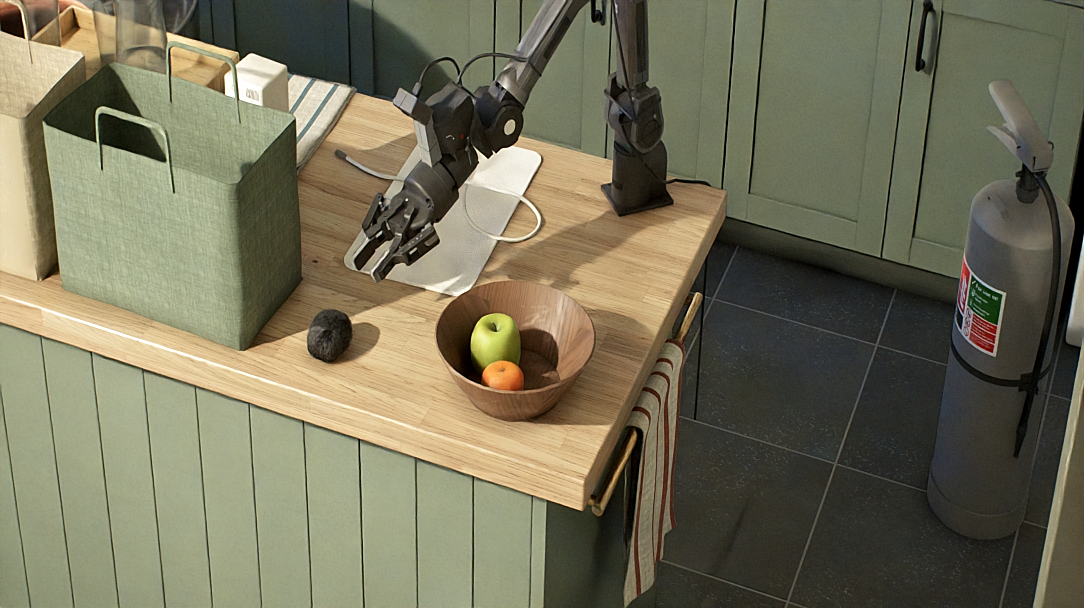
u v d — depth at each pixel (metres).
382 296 2.914
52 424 3.038
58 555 3.174
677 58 4.442
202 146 2.915
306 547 2.937
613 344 2.840
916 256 4.419
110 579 3.150
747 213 4.543
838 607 3.762
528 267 2.979
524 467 2.641
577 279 2.959
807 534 3.916
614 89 3.052
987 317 3.689
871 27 4.220
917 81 4.226
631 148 3.038
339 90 3.345
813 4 4.250
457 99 2.794
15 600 3.271
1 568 3.247
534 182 3.158
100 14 3.456
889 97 4.269
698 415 4.190
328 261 2.979
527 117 4.674
